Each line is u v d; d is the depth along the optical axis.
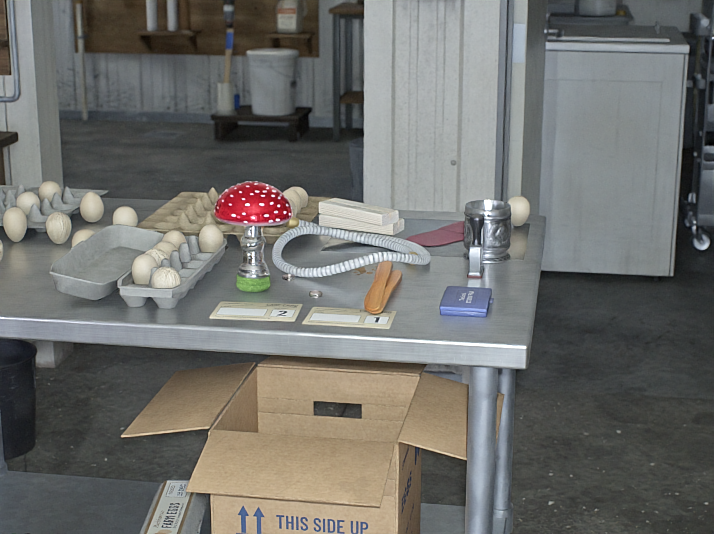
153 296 1.906
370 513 2.105
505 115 3.738
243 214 1.929
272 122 7.821
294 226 2.261
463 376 3.907
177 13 8.286
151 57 8.435
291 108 7.904
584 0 6.284
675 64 4.788
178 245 2.094
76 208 2.428
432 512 2.594
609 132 4.895
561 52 4.846
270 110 7.846
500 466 2.548
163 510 2.452
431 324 1.856
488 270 2.119
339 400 2.394
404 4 3.656
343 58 8.218
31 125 3.919
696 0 7.752
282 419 2.424
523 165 3.921
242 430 2.320
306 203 2.443
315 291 1.994
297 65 8.286
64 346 4.203
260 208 1.932
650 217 4.957
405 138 3.761
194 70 8.407
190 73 8.421
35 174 3.960
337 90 7.760
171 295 1.902
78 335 1.883
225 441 2.083
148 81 8.483
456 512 2.594
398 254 2.060
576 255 5.048
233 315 1.892
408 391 2.366
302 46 8.209
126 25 8.364
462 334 1.814
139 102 8.513
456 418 2.190
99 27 8.398
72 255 2.025
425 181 3.786
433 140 3.749
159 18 8.315
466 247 2.174
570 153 4.942
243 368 2.376
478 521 1.906
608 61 4.826
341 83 8.272
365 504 1.937
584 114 4.892
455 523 2.549
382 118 3.732
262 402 2.421
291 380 2.399
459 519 2.565
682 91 4.810
